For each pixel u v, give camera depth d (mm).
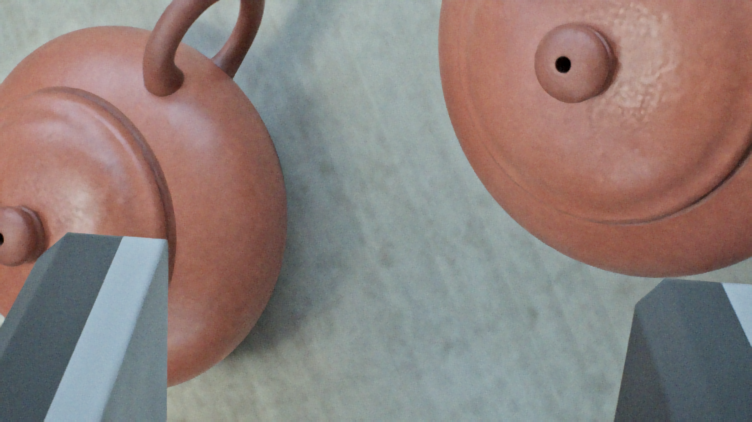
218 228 351
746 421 89
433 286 372
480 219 363
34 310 96
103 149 347
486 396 370
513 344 364
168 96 353
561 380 358
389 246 377
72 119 351
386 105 371
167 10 339
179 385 419
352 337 387
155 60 343
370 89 373
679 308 104
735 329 101
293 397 399
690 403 93
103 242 107
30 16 426
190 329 359
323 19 377
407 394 381
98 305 97
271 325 400
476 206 363
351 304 386
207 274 353
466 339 370
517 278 360
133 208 346
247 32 366
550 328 358
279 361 400
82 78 359
